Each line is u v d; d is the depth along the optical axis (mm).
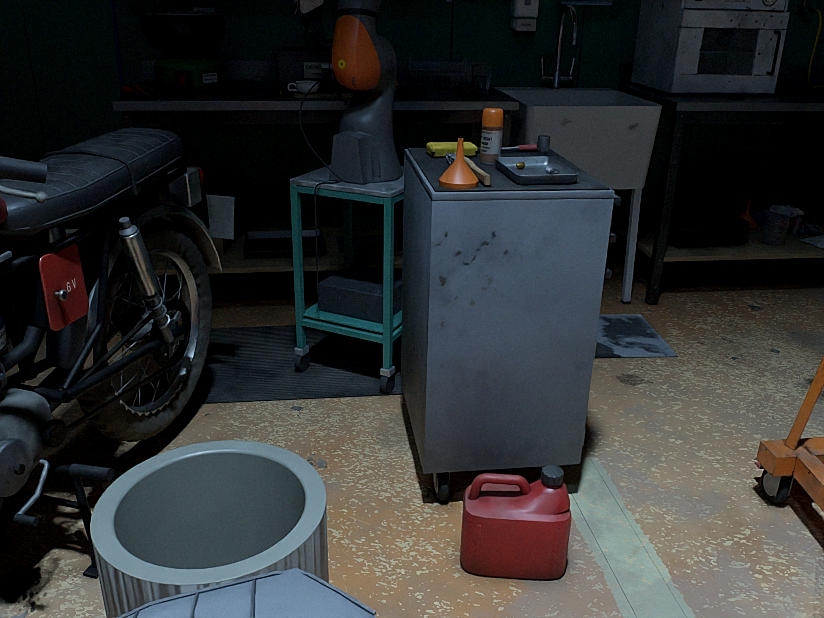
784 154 3790
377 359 2804
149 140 1901
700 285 3592
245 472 1495
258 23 3243
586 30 3430
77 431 2325
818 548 1891
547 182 1733
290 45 3294
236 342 2915
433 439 1915
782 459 1946
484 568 1769
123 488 1361
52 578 1748
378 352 2858
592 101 3436
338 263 3119
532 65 3460
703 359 2865
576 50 3459
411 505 2025
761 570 1816
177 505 1480
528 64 3456
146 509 1420
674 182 3140
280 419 2414
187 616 502
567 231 1740
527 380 1882
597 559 1844
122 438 2039
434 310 1775
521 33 3399
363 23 2260
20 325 1617
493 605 1700
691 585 1767
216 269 3040
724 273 3753
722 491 2105
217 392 2555
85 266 1807
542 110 2941
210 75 2942
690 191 3803
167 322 1984
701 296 3461
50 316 1617
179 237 2149
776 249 3404
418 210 1883
